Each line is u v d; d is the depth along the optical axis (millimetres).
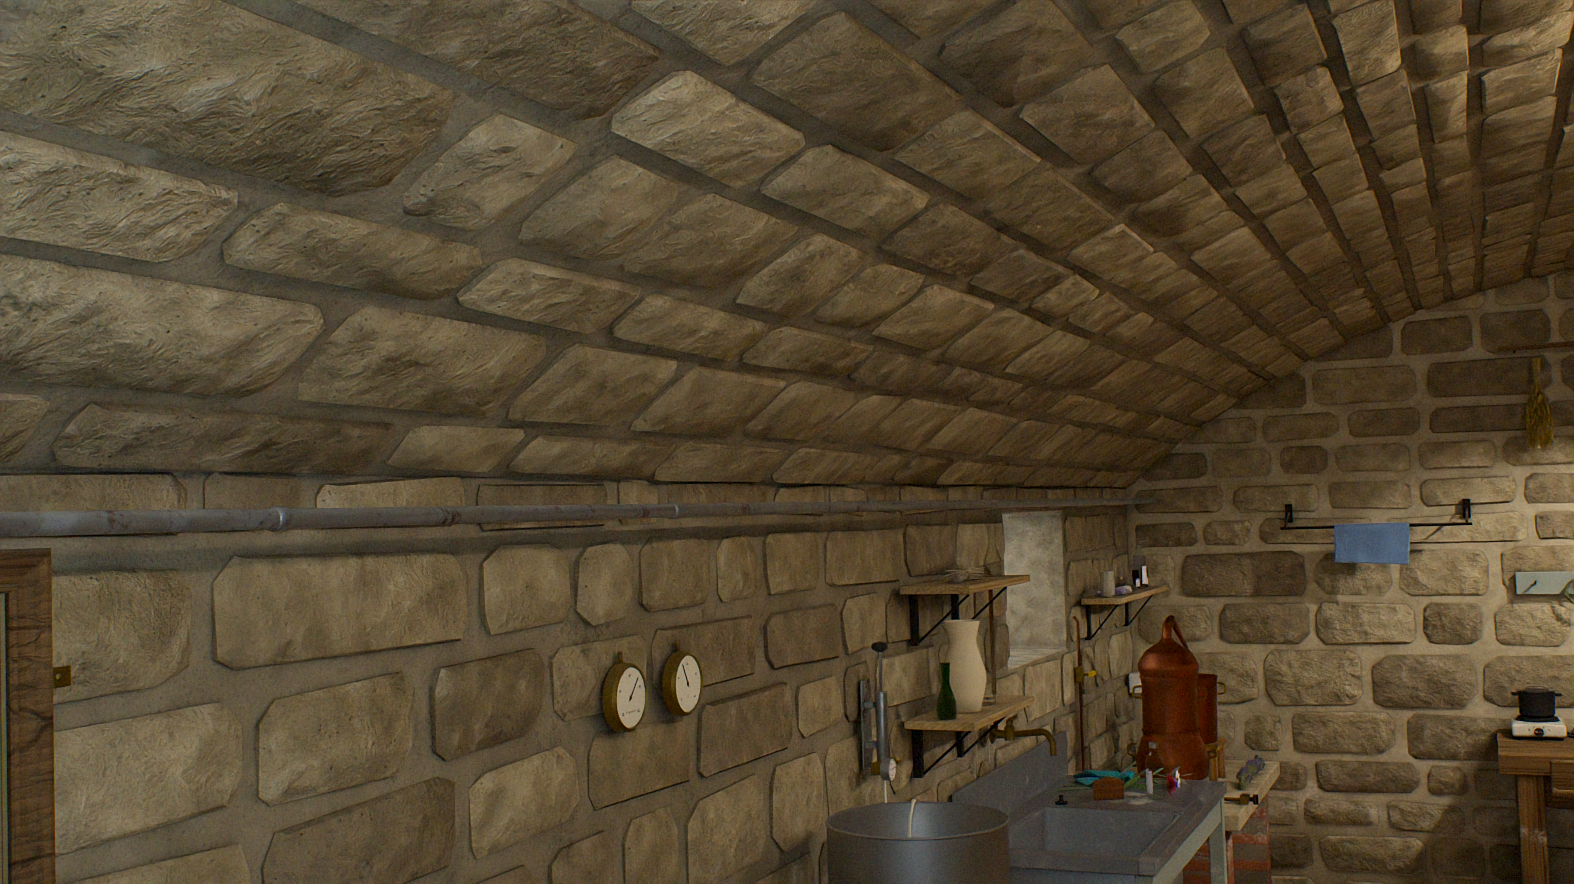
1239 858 6502
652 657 2942
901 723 4152
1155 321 4338
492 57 1531
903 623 4182
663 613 2994
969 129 2307
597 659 2739
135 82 1296
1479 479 6323
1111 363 4486
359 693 2157
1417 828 6386
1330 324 5831
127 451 1760
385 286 1818
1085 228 3102
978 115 2295
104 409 1673
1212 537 6759
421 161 1652
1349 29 2533
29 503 1678
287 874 2016
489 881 2426
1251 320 5006
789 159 2138
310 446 2007
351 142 1535
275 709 2015
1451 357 6390
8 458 1630
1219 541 6747
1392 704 6437
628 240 2061
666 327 2391
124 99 1307
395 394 2048
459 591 2377
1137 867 4227
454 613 2367
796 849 3511
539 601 2571
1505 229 4906
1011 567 5954
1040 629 5901
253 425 1883
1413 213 4224
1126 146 2702
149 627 1819
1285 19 2390
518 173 1763
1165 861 4340
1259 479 6697
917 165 2352
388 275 1797
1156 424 5950
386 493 2229
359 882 2142
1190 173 3097
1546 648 6220
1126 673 6753
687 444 2920
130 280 1532
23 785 1592
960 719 4108
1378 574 6475
